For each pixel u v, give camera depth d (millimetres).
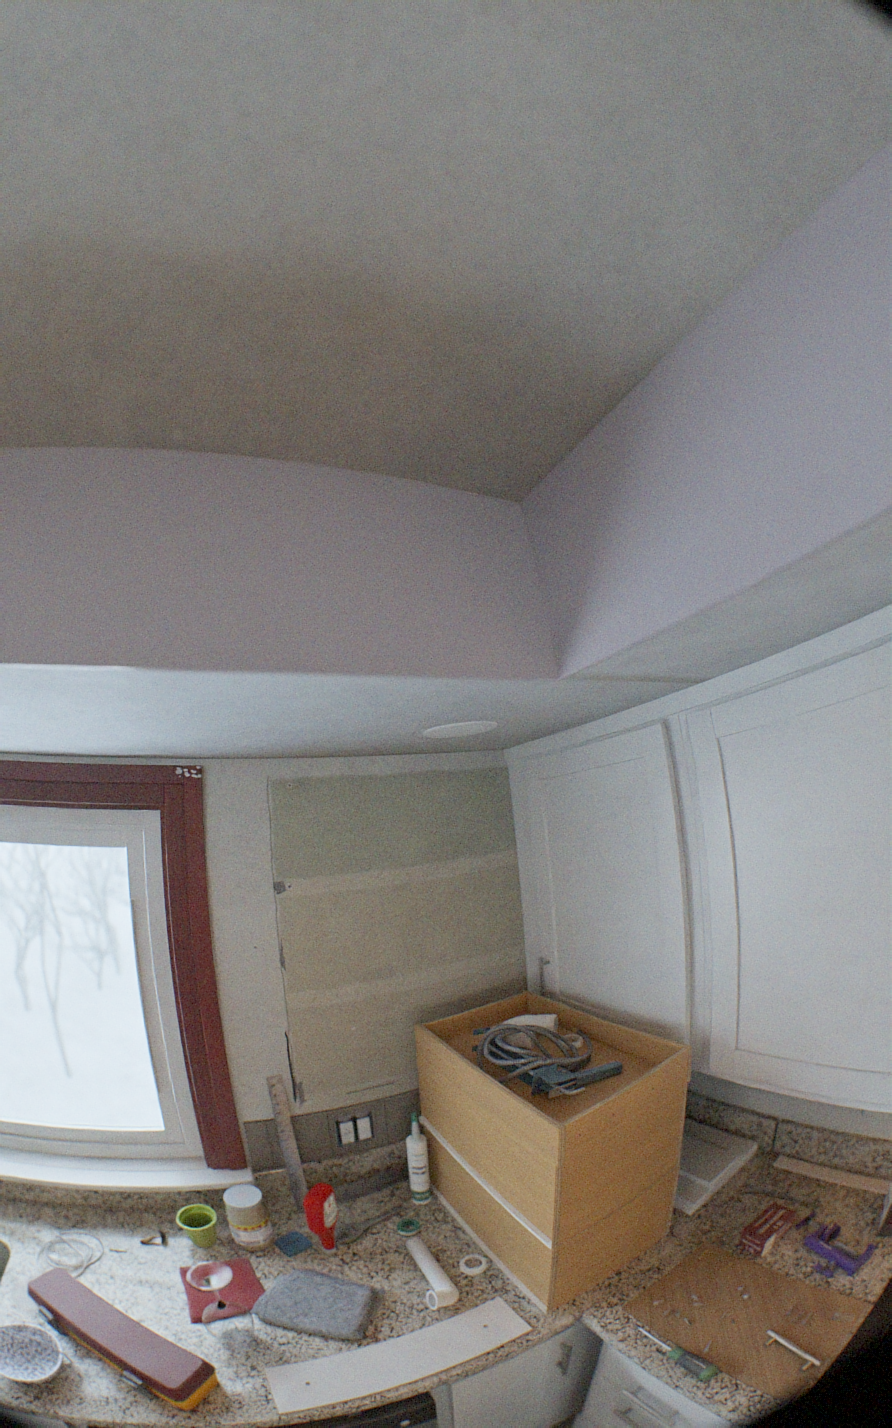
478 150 225
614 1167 468
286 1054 911
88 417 445
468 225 294
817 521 288
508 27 119
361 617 552
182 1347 224
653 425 454
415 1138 790
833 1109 456
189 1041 840
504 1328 299
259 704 622
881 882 394
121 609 454
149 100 151
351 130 207
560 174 238
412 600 584
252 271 323
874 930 385
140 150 189
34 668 412
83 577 447
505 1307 352
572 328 400
